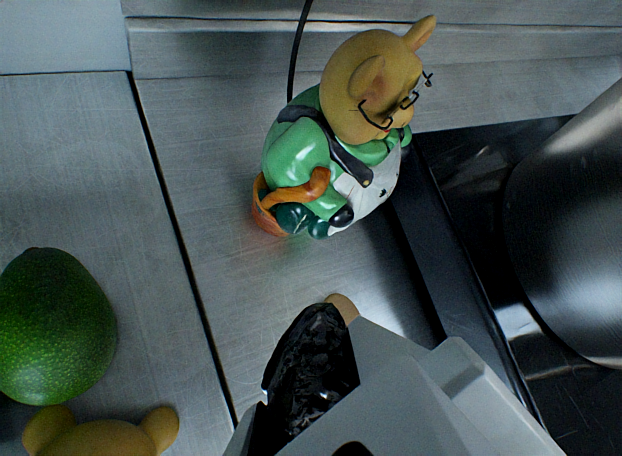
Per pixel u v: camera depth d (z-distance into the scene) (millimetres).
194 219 315
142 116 354
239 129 362
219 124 356
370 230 379
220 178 337
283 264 331
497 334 304
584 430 297
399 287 368
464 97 514
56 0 262
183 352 277
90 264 274
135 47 305
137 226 296
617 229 235
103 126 314
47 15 269
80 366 206
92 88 321
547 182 294
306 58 398
